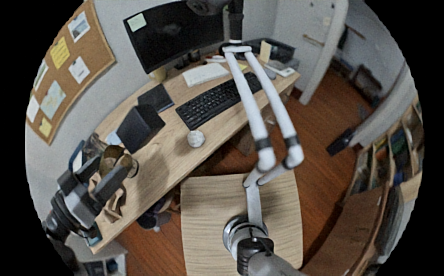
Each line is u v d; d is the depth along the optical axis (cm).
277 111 16.3
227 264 30.3
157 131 17.7
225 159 115.8
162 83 57.7
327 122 131.7
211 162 97.6
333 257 32.5
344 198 83.6
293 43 95.6
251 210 32.8
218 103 45.3
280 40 104.4
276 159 113.0
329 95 159.9
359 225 33.1
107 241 21.6
